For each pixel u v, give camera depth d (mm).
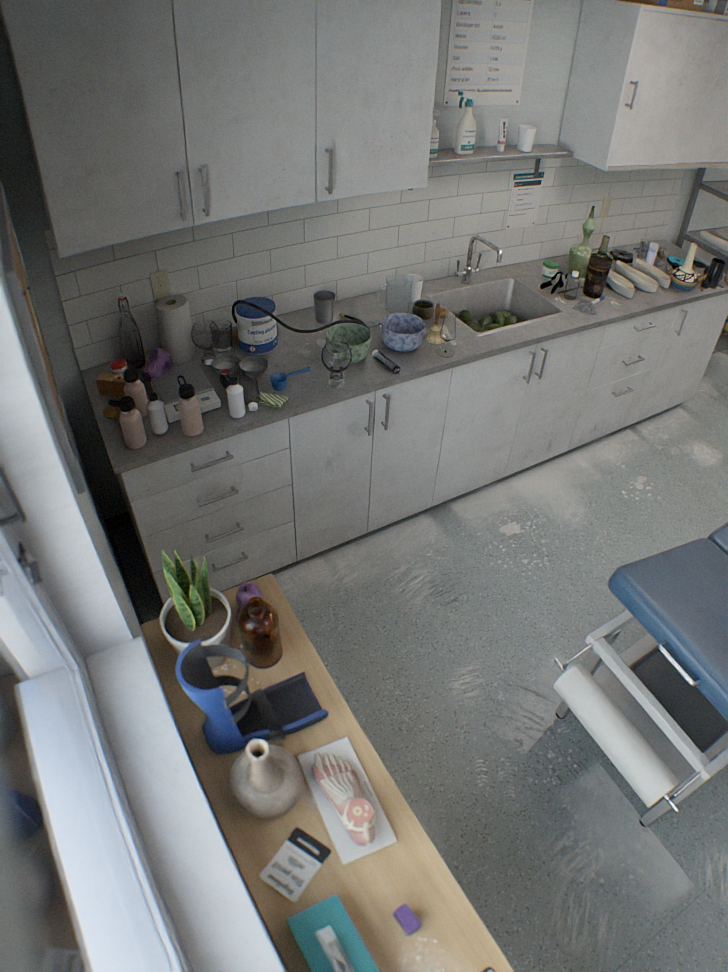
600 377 2986
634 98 2255
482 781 2120
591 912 1781
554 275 2843
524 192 2750
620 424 3405
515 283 2902
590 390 3017
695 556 1847
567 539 2945
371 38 1664
